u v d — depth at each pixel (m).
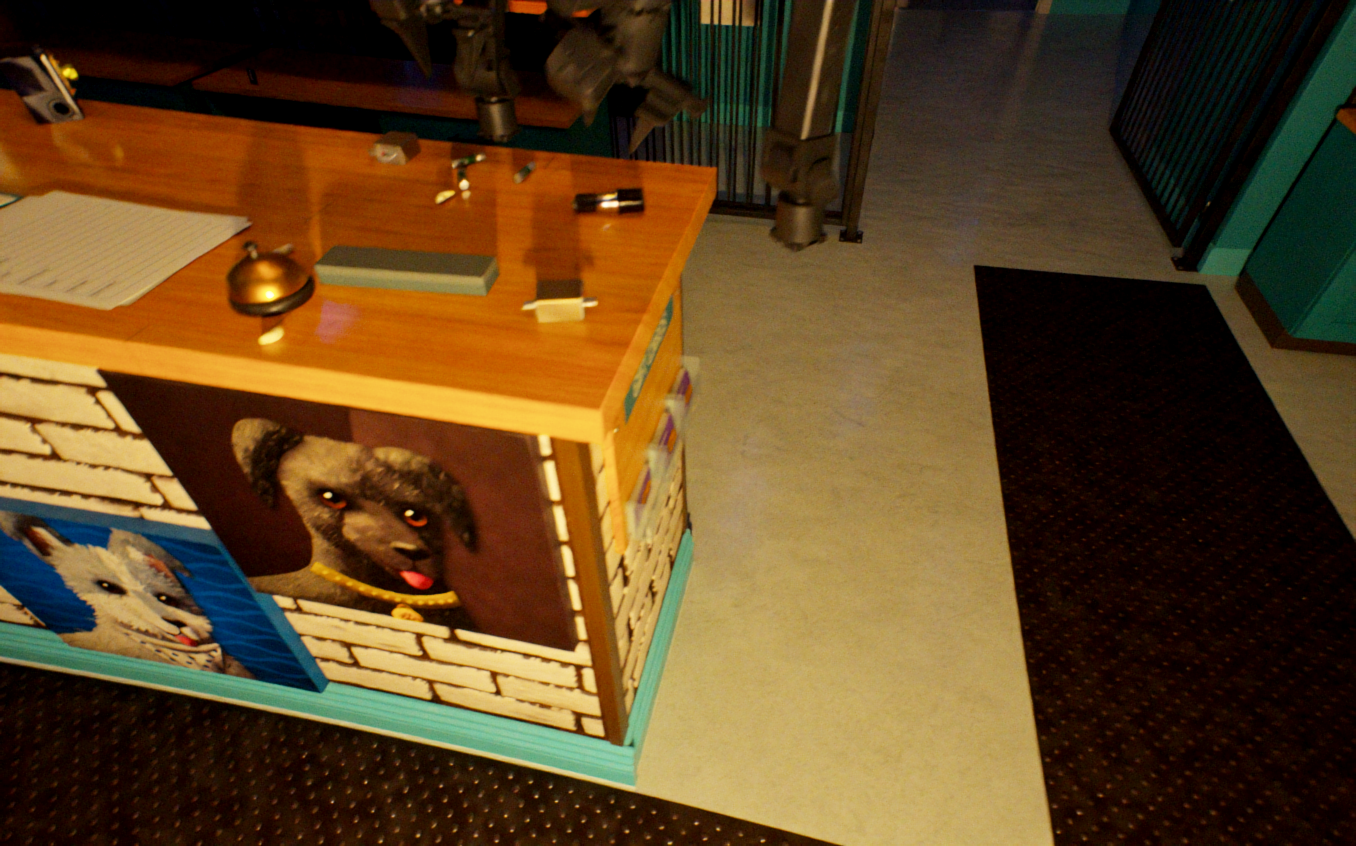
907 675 1.485
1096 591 1.632
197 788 1.350
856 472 1.906
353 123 2.751
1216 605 1.609
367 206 1.016
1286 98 2.261
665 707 1.438
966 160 3.372
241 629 1.232
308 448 0.856
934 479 1.886
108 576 1.197
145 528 1.084
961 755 1.371
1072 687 1.467
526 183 1.072
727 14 2.506
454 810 1.307
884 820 1.290
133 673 1.476
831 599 1.618
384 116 2.379
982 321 2.410
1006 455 1.946
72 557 1.177
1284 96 2.259
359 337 0.786
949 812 1.300
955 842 1.267
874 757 1.367
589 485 0.847
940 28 4.946
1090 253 2.730
